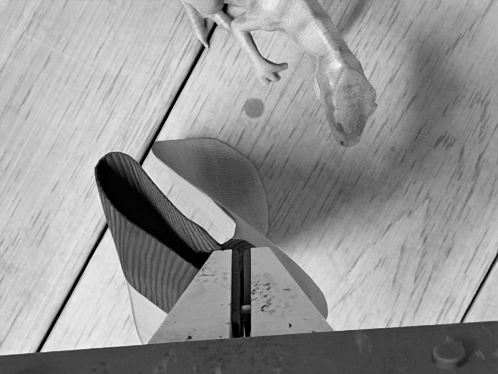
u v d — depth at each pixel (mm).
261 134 555
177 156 544
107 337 555
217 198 548
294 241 556
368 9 555
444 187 557
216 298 283
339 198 556
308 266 556
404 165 556
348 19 555
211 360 227
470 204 557
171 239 346
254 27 489
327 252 556
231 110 555
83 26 553
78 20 553
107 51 553
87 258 558
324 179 556
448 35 556
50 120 553
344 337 231
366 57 556
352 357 225
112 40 553
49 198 553
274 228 555
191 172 545
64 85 553
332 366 223
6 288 553
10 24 552
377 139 556
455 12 556
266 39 555
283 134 555
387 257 557
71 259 554
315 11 469
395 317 557
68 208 554
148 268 333
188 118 554
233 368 225
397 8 556
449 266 557
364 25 555
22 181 553
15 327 554
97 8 553
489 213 557
